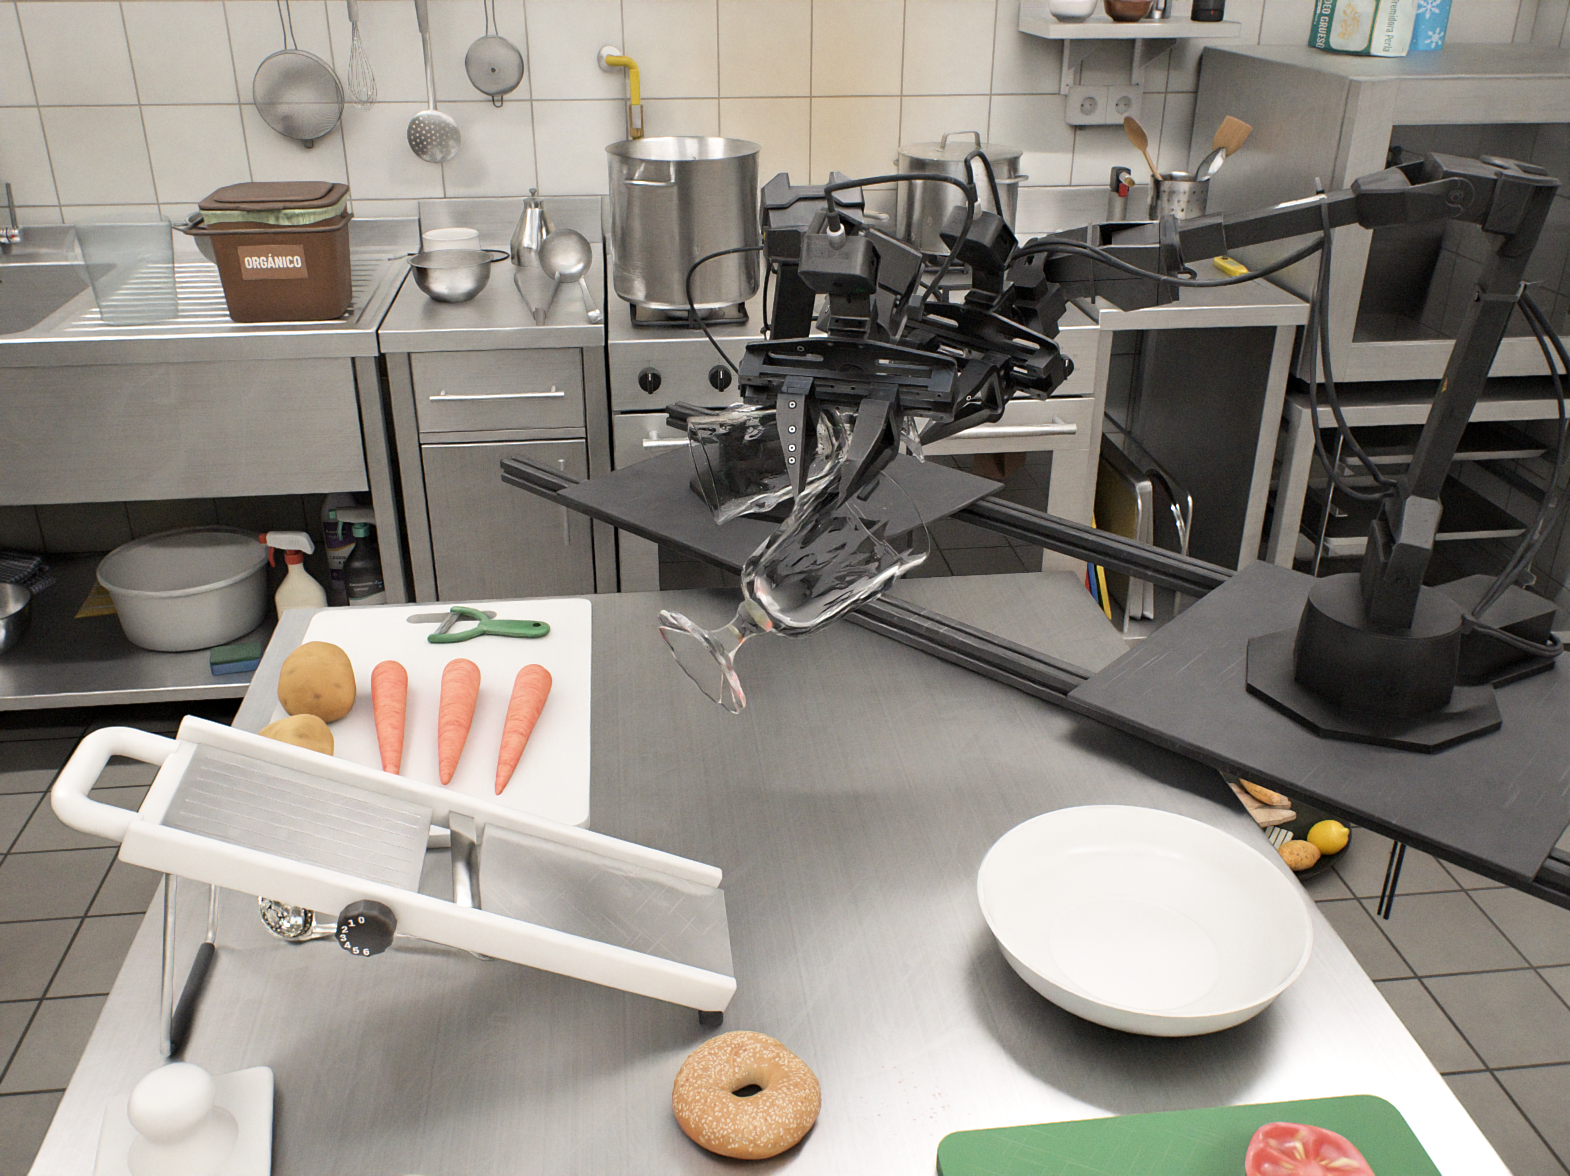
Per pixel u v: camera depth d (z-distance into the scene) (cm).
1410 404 266.3
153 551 296.0
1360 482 318.6
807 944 96.3
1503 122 245.2
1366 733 112.9
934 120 302.9
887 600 138.3
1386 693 114.8
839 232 86.4
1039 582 148.9
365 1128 81.7
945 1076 85.4
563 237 272.6
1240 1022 85.9
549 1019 89.8
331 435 246.8
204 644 279.7
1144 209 315.2
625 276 246.5
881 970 94.0
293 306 243.5
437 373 246.5
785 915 99.1
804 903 100.4
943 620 134.2
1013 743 119.8
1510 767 110.0
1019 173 285.9
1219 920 96.9
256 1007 90.7
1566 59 271.3
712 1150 79.4
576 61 289.3
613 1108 83.0
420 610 139.9
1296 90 261.0
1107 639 137.2
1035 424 250.8
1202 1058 86.7
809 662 132.9
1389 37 273.1
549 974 93.6
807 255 88.1
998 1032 88.8
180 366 238.4
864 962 94.7
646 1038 88.2
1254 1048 87.5
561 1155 79.9
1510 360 265.2
